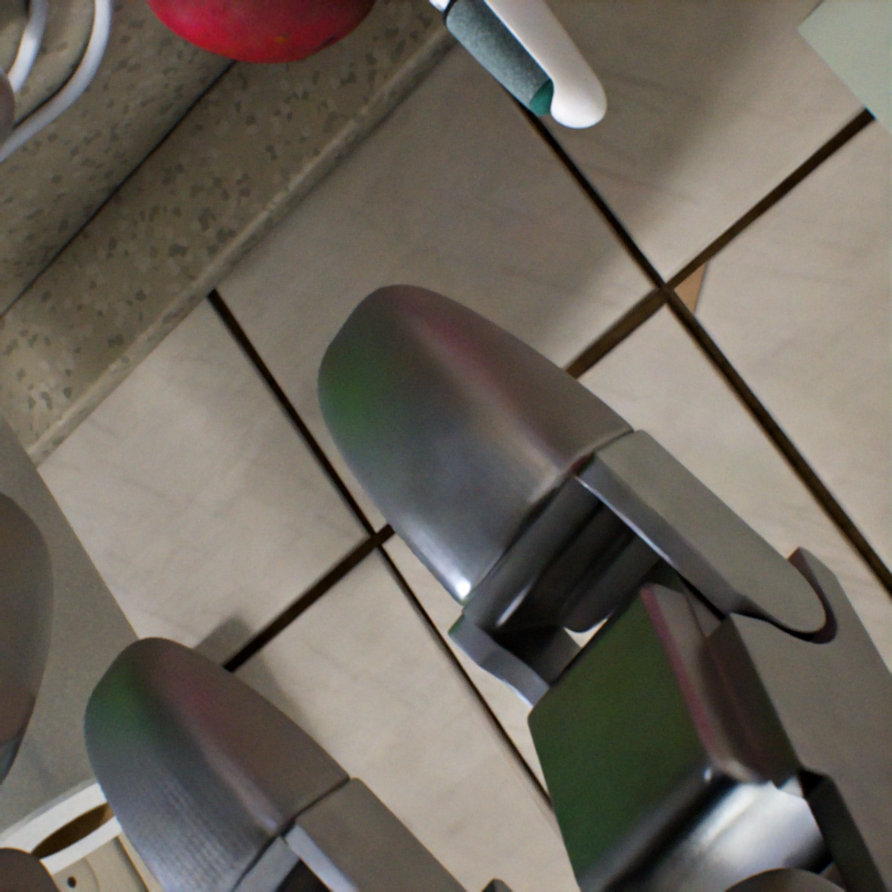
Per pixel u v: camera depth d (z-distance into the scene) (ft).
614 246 1.958
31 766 1.801
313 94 2.085
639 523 0.500
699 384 1.912
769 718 0.442
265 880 0.595
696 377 1.913
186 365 2.264
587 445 0.518
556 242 1.994
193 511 2.263
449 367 0.528
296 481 2.180
